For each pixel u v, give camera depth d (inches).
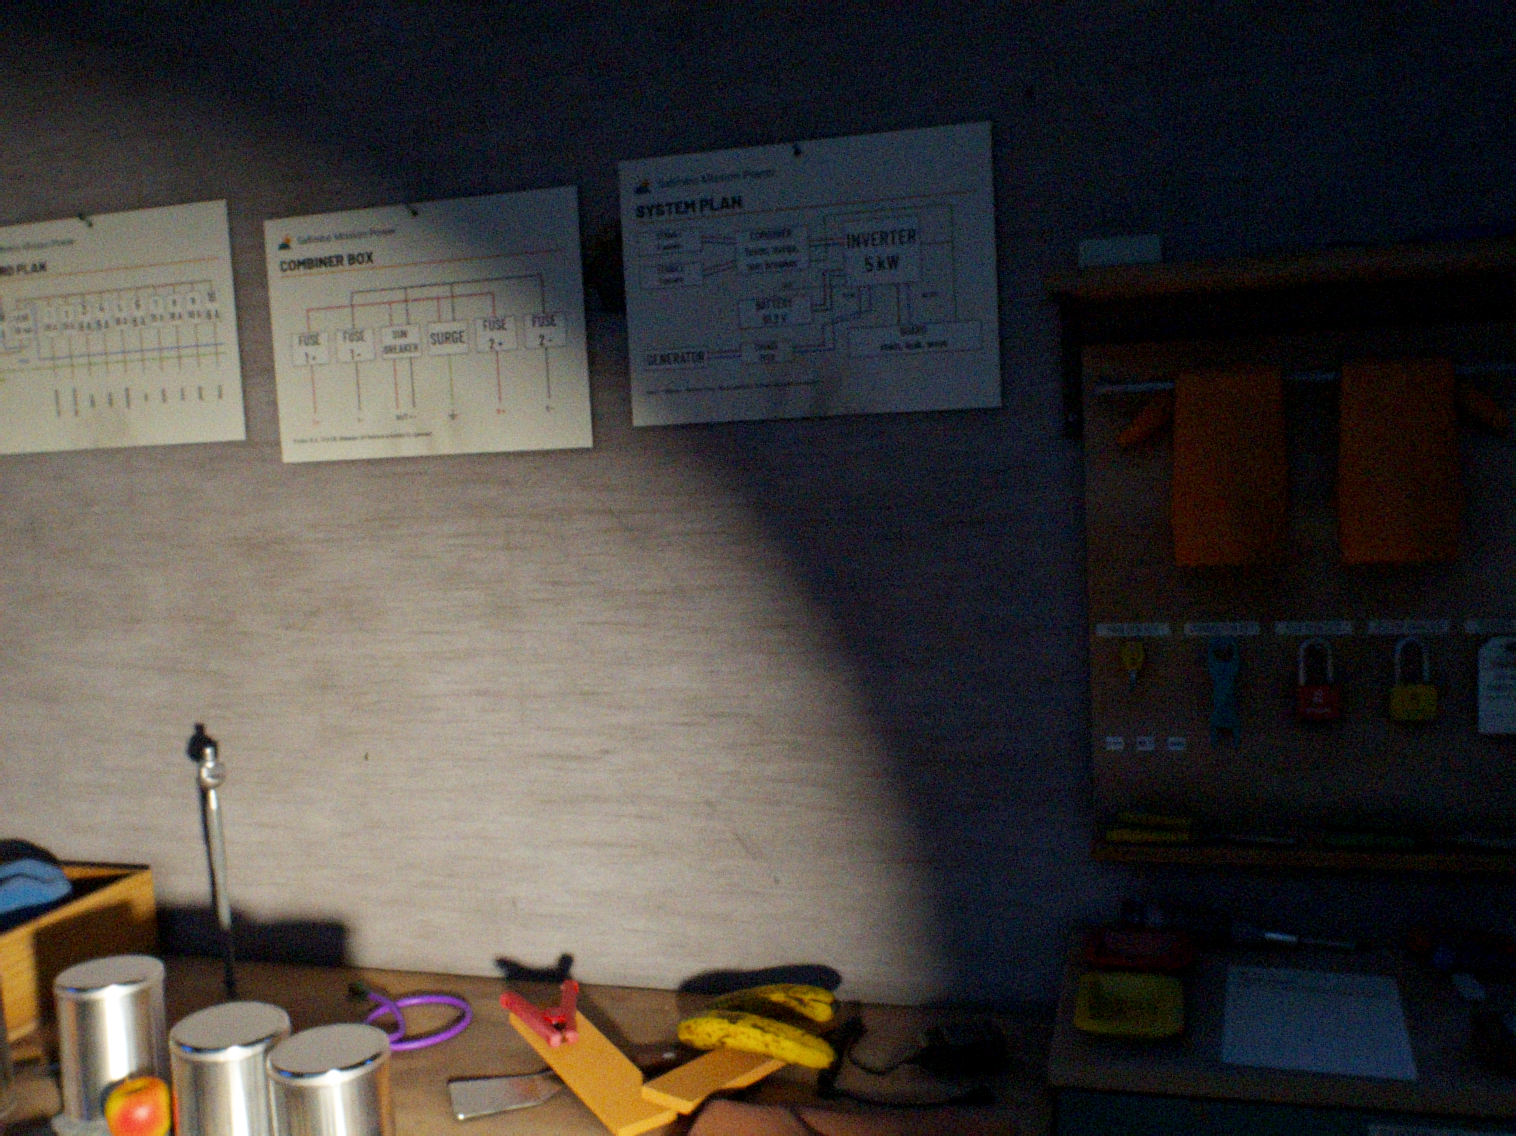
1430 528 48.21
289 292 63.94
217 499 66.52
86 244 66.78
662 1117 50.13
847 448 57.65
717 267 58.15
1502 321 49.56
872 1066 53.98
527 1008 55.88
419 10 60.76
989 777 57.53
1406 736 52.05
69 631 69.88
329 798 66.69
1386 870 53.62
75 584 69.39
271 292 64.20
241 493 66.11
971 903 58.35
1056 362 54.94
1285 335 51.67
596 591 61.51
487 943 65.11
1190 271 46.81
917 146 55.31
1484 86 49.57
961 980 58.82
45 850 71.92
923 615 57.54
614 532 60.96
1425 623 51.41
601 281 60.51
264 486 65.71
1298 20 51.04
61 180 66.97
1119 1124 44.88
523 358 61.04
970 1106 50.39
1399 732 52.10
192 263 65.22
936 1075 52.95
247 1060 46.40
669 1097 49.92
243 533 66.35
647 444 60.09
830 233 56.67
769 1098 51.82
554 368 60.69
